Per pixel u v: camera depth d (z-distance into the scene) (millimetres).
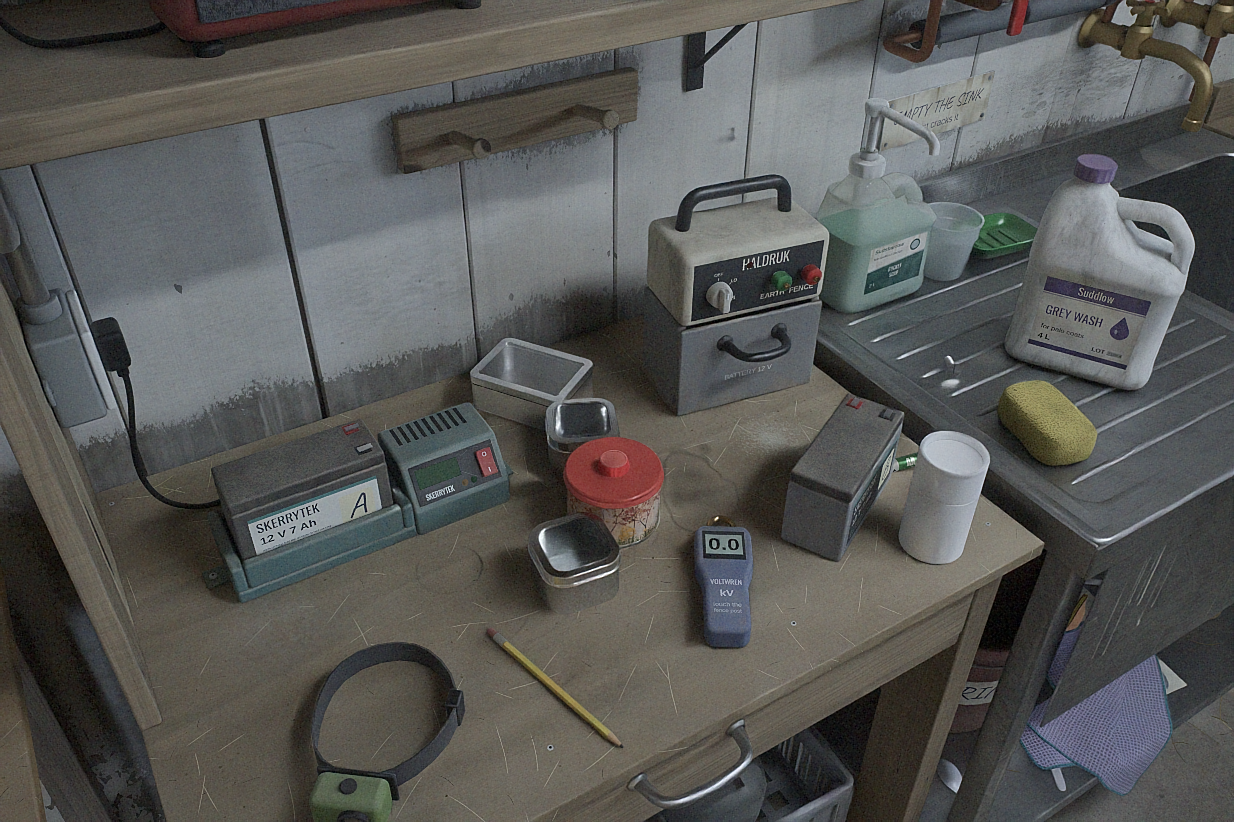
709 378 1193
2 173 897
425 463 1040
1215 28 1595
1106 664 1256
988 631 1758
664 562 1028
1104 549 1027
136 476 1124
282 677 914
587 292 1325
